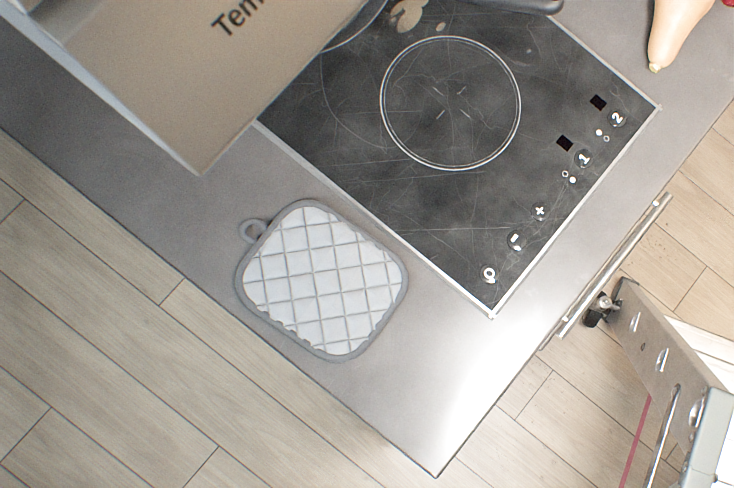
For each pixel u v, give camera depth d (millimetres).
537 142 993
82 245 1750
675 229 1975
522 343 957
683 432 1167
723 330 1956
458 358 943
